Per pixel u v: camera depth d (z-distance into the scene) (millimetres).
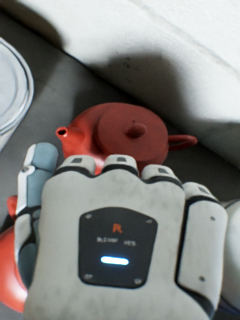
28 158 227
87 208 168
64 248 151
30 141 404
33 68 430
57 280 140
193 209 173
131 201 172
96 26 400
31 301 136
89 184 180
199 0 316
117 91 457
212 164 472
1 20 434
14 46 430
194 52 368
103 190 176
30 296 138
